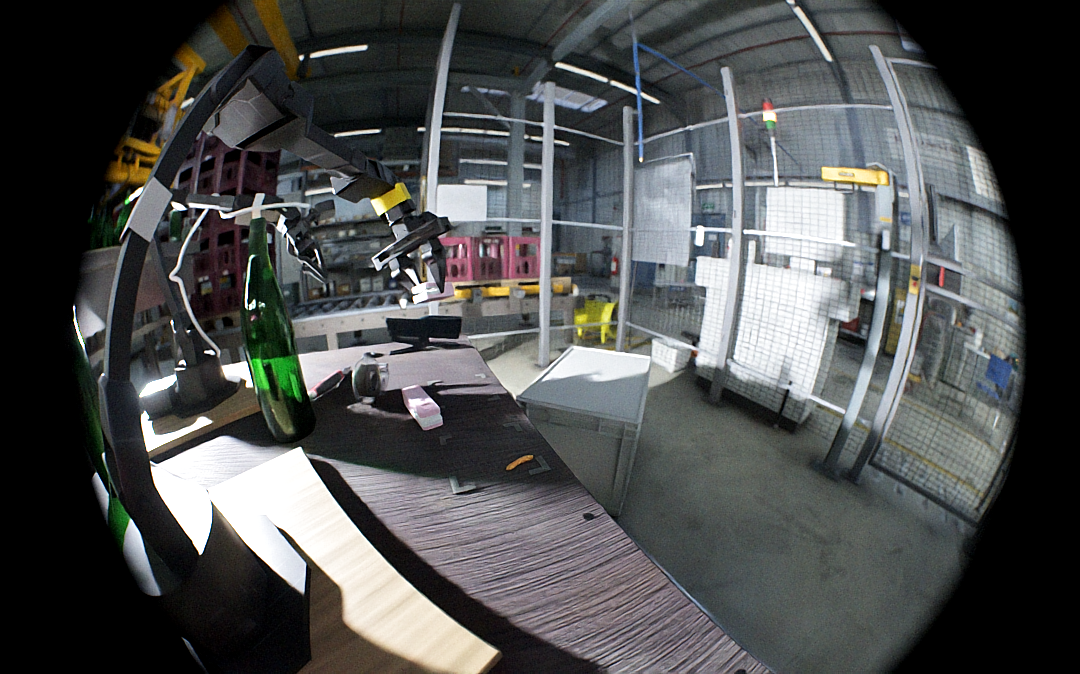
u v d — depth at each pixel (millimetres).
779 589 513
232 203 300
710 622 130
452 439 369
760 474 1067
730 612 501
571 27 3368
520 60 4572
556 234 11542
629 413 868
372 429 369
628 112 1975
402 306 2004
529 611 158
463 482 294
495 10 2786
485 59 4426
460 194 1669
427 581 173
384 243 5539
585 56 4245
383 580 152
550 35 3660
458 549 210
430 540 214
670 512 947
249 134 119
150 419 172
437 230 420
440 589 168
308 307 2347
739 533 787
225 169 1021
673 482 1105
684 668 98
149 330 443
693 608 147
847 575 422
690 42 3190
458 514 249
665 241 2039
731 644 106
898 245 604
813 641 274
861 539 524
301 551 149
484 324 3608
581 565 201
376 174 349
